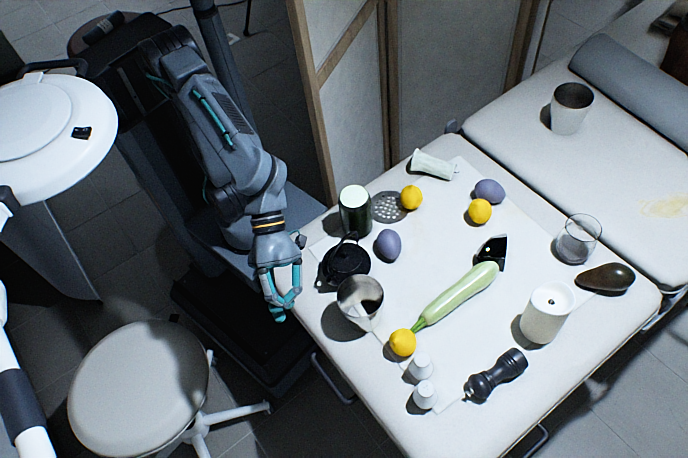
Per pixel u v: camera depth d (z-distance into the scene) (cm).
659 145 142.9
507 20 167.9
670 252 125.3
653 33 167.2
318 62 129.6
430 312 117.1
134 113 122.6
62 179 68.6
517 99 156.4
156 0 322.8
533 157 144.0
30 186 67.2
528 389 110.4
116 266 219.4
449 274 126.2
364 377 114.5
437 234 132.7
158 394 133.4
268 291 92.5
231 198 130.0
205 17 114.6
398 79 179.5
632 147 143.4
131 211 234.6
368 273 124.6
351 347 118.3
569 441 169.6
